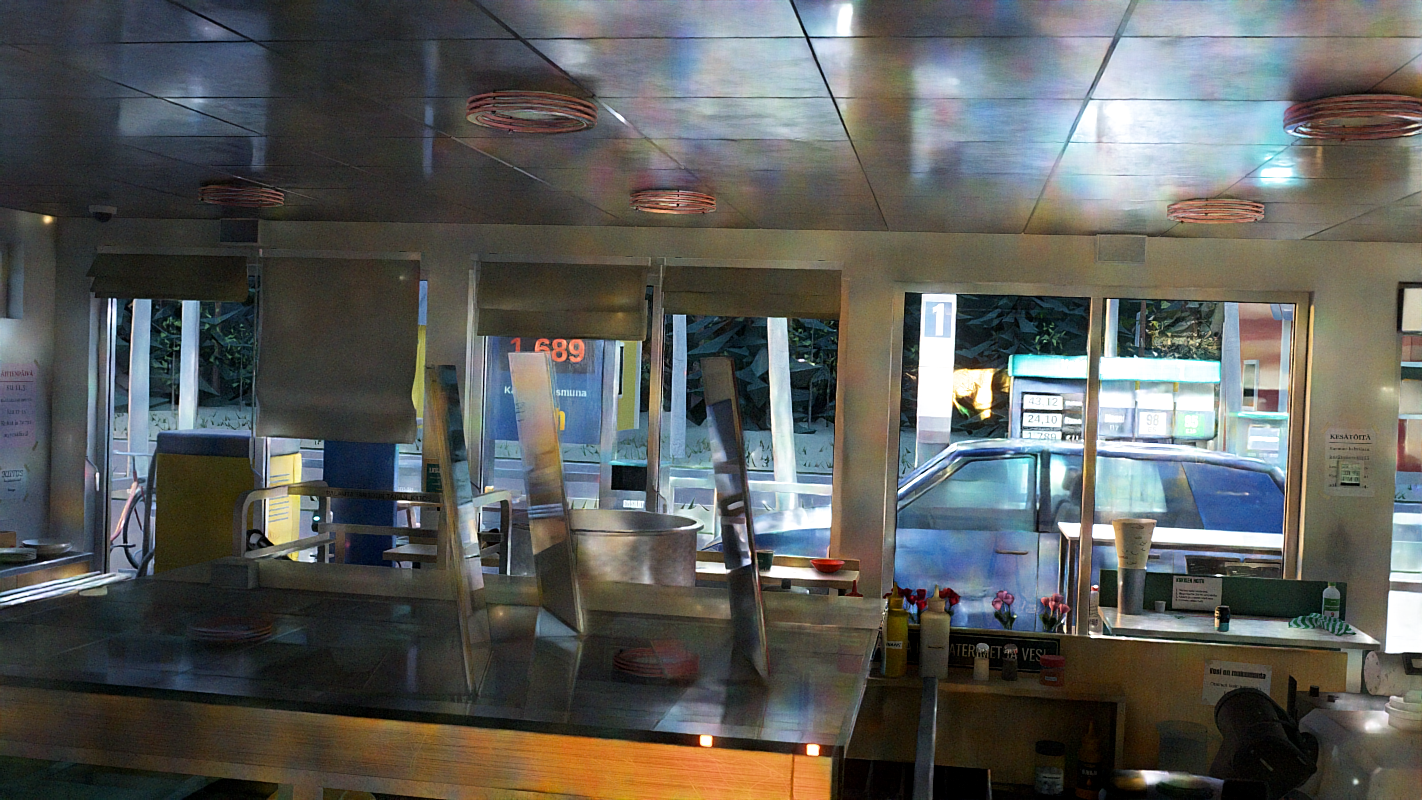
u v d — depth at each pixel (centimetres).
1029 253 623.5
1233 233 587.7
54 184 565.3
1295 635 562.1
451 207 600.6
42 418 701.6
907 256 632.9
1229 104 323.2
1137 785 118.9
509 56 301.8
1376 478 600.0
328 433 676.2
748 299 637.4
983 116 350.2
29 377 690.0
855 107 344.9
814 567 638.5
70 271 705.6
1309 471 604.7
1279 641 556.9
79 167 509.7
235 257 684.6
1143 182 451.9
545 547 132.9
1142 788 118.8
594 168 468.4
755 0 249.2
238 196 543.5
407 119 385.1
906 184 478.2
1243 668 313.8
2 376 670.1
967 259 628.3
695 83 323.3
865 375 637.2
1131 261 603.4
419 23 274.9
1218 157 397.5
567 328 655.1
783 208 560.8
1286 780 207.3
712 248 648.3
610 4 255.5
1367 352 599.6
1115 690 312.0
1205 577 611.1
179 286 686.0
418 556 638.1
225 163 486.3
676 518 487.3
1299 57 275.0
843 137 389.0
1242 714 213.0
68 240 705.5
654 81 322.7
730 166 451.8
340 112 377.7
